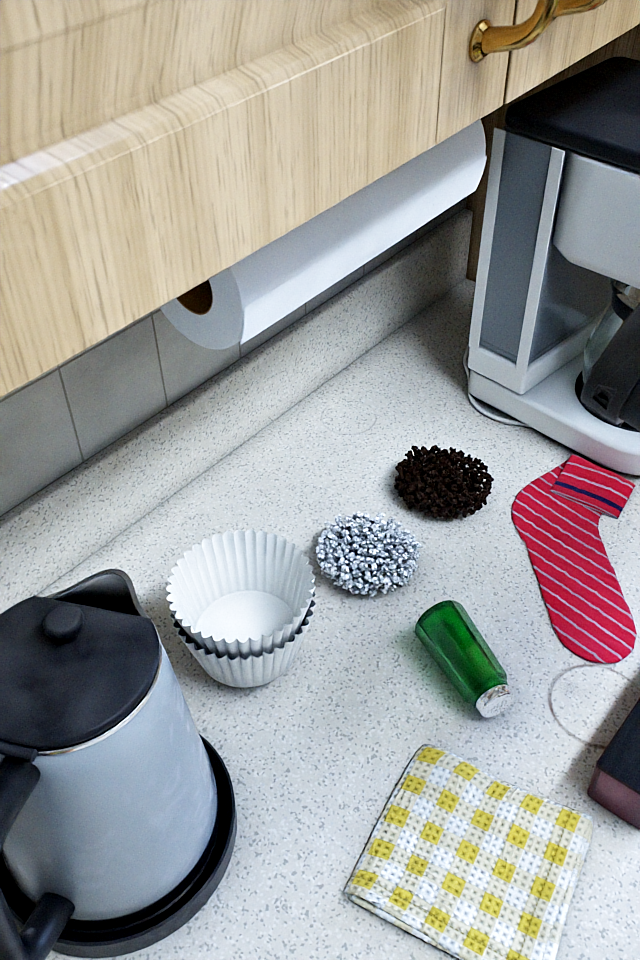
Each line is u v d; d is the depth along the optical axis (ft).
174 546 3.046
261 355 3.267
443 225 3.918
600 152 2.666
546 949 2.093
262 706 2.590
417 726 2.534
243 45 1.264
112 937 2.088
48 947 1.942
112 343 2.734
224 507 3.175
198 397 3.096
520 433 3.428
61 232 1.133
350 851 2.285
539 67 1.867
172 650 2.738
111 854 1.936
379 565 2.878
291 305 2.026
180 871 2.106
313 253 1.989
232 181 1.325
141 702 1.787
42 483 2.763
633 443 3.168
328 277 2.082
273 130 1.345
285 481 3.265
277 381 3.407
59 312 1.184
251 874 2.250
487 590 2.880
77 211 1.138
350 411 3.547
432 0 1.517
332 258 2.045
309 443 3.414
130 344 2.794
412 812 2.324
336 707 2.582
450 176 2.288
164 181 1.226
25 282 1.124
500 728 2.525
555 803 2.346
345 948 2.123
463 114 1.723
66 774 1.760
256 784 2.419
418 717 2.554
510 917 2.141
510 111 2.826
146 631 1.881
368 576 2.818
